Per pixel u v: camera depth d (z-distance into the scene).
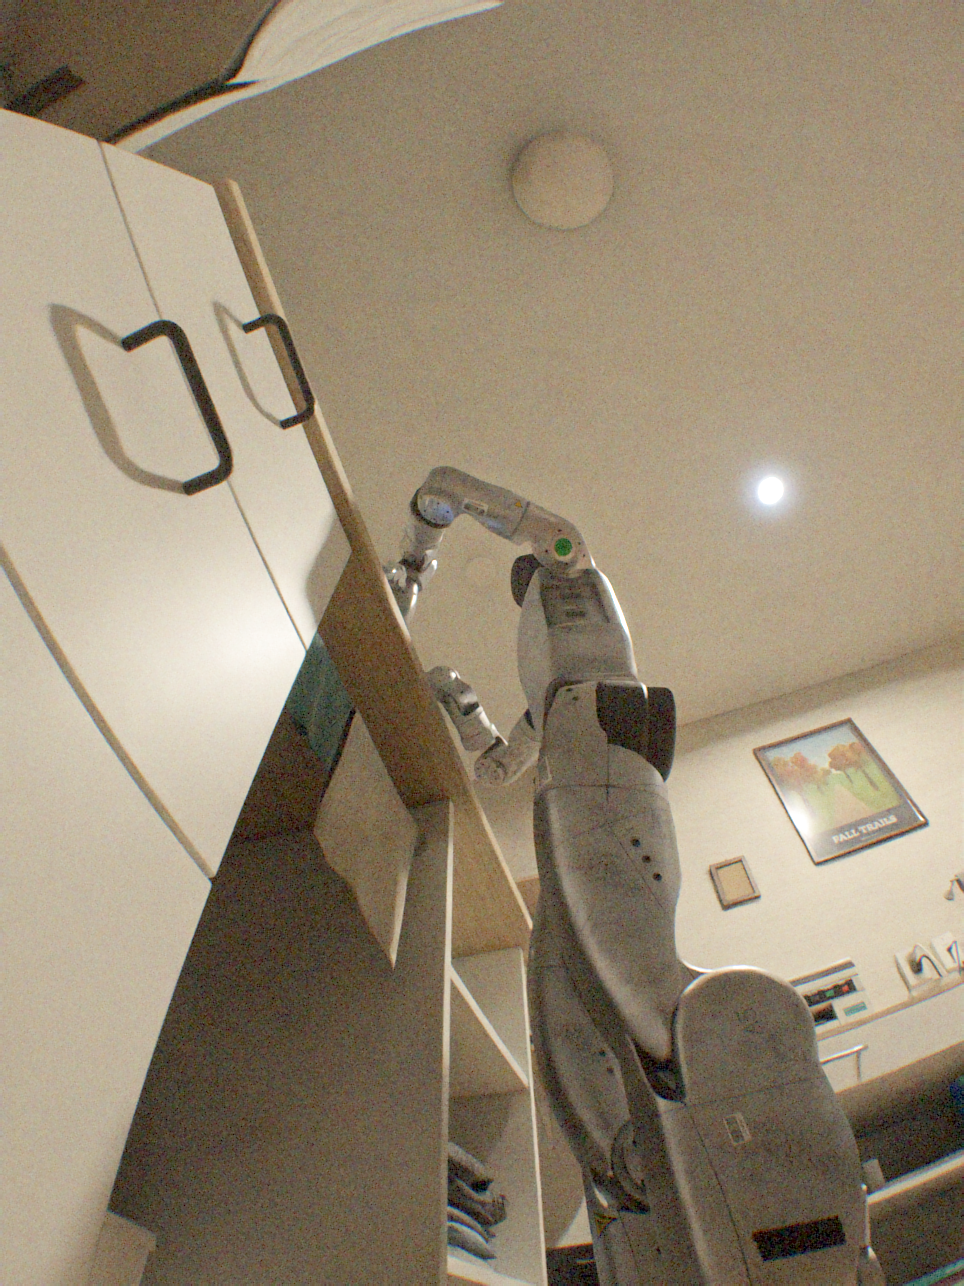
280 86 1.544
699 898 1.947
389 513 2.253
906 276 1.830
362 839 0.602
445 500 0.882
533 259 1.855
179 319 0.394
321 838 0.523
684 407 2.088
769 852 2.002
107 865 0.220
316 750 0.574
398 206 1.763
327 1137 0.486
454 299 1.913
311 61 0.422
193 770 0.300
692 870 2.054
